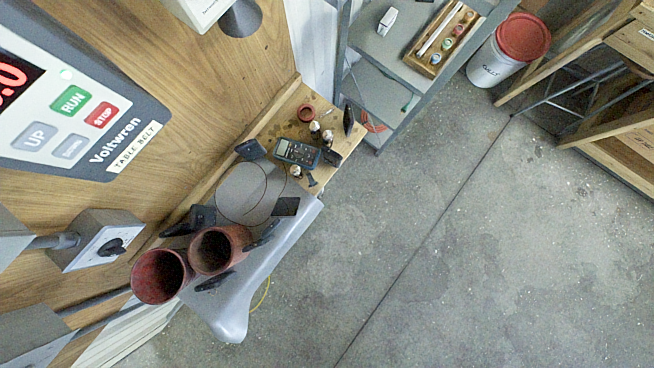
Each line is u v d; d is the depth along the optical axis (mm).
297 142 733
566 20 1586
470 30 860
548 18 1639
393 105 1228
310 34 760
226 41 455
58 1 246
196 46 409
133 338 1229
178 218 699
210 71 470
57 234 398
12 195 325
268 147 762
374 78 1252
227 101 572
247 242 664
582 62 1715
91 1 266
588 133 1516
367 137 1577
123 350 1180
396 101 1232
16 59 148
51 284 487
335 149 760
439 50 870
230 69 512
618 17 1027
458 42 875
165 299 557
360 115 1600
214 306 685
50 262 450
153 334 1428
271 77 661
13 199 330
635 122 1272
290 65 703
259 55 560
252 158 729
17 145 173
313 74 974
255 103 680
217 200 735
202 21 309
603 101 1598
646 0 910
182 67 413
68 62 172
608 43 1069
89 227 429
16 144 173
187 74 431
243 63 533
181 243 716
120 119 231
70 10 257
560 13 1578
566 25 1532
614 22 1028
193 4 286
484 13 520
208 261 618
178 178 609
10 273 397
